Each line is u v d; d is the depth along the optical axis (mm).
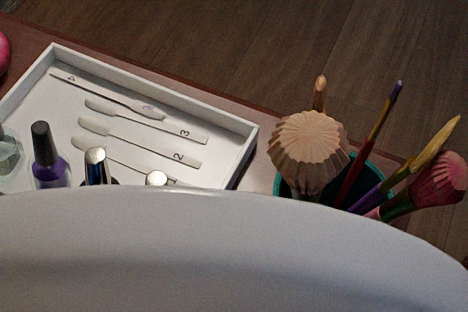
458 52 1776
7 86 609
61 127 582
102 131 579
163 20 1762
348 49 1751
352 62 1725
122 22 1746
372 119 1619
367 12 1840
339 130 359
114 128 583
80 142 569
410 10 1858
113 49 1689
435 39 1798
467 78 1723
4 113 578
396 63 1735
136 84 602
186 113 601
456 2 1894
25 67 624
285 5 1831
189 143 582
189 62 1682
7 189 542
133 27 1739
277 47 1735
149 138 582
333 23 1804
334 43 1760
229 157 577
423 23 1831
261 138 596
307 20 1803
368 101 1652
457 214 1479
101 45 1694
